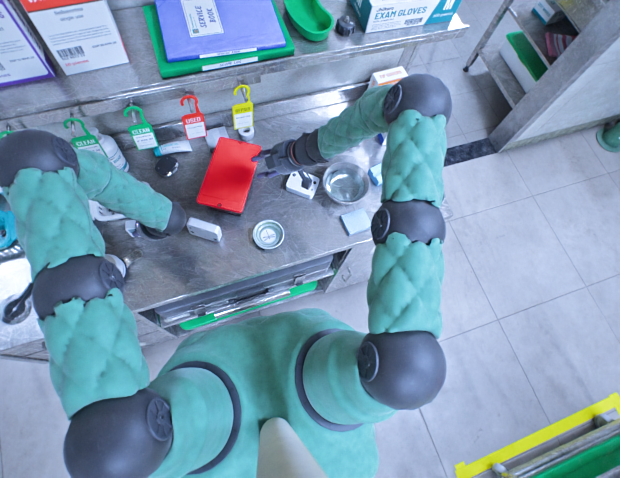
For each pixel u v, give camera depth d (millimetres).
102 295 481
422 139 540
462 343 2016
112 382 440
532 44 2190
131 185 707
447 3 906
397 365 476
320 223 1244
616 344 2101
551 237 2300
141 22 858
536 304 2136
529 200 2378
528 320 2098
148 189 758
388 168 562
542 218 2341
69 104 763
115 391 439
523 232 2293
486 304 2106
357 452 635
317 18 907
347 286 2062
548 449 1873
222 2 858
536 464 1666
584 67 1831
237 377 628
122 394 442
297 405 618
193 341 699
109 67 806
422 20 932
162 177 1245
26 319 1052
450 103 566
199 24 827
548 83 2004
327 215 1256
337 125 770
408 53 1325
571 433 1910
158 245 1163
